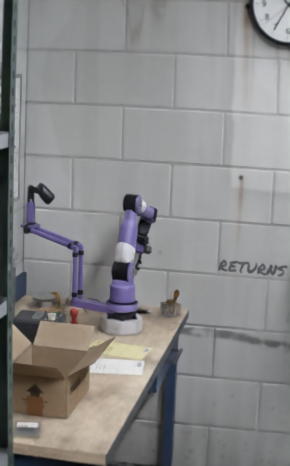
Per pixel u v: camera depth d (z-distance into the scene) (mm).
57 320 3077
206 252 3676
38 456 2358
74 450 2333
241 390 3733
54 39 3673
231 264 3662
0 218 2232
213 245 3666
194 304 3719
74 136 3717
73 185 3749
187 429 3807
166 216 3692
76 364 2773
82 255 3414
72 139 3720
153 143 3654
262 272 3641
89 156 3716
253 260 3642
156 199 3686
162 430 3830
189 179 3646
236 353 3714
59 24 3659
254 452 3762
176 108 3618
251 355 3702
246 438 3760
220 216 3643
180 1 3546
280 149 3554
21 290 3769
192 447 3815
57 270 3818
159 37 3584
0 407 2310
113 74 3645
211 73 3565
